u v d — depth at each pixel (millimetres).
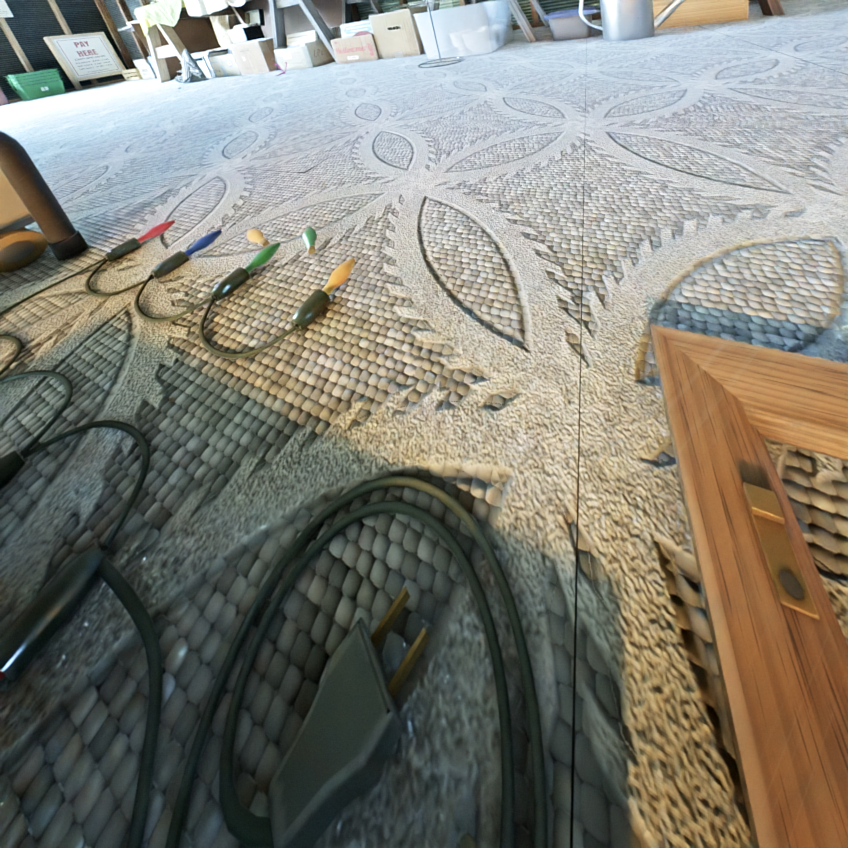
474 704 112
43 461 205
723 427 156
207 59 2917
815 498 143
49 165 901
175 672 127
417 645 119
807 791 86
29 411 237
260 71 2644
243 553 154
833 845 80
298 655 127
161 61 3349
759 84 636
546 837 92
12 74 4411
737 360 182
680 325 223
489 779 101
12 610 149
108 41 5151
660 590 128
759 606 111
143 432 212
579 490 157
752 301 231
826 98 528
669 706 107
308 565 148
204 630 135
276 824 93
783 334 207
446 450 179
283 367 239
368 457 181
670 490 152
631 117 580
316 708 108
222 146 812
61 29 4855
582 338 225
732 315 224
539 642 121
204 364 251
